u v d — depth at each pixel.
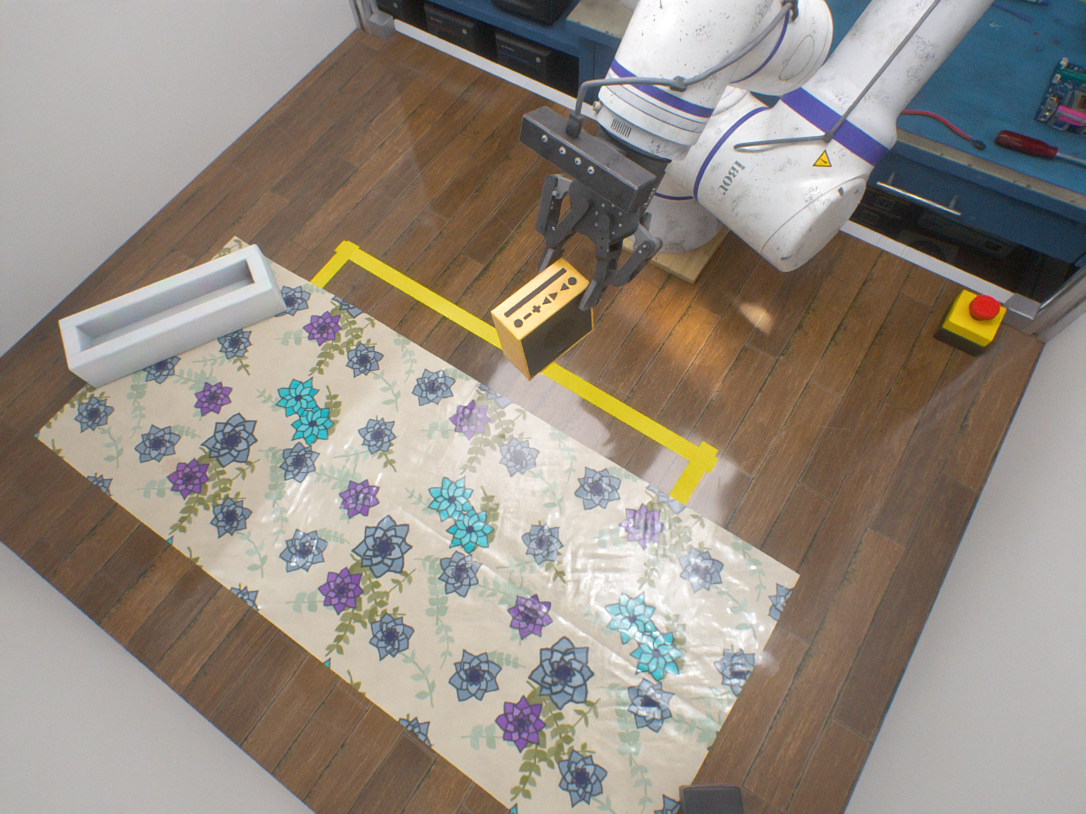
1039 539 0.778
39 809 0.513
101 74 1.091
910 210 2.044
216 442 1.099
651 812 0.865
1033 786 0.562
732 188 0.955
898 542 0.991
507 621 0.967
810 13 0.633
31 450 1.108
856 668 0.924
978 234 1.934
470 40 2.036
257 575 1.009
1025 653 0.678
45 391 1.152
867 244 1.205
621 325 1.158
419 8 2.124
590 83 0.549
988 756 0.642
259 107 1.379
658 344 1.140
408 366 1.142
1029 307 1.099
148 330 1.108
